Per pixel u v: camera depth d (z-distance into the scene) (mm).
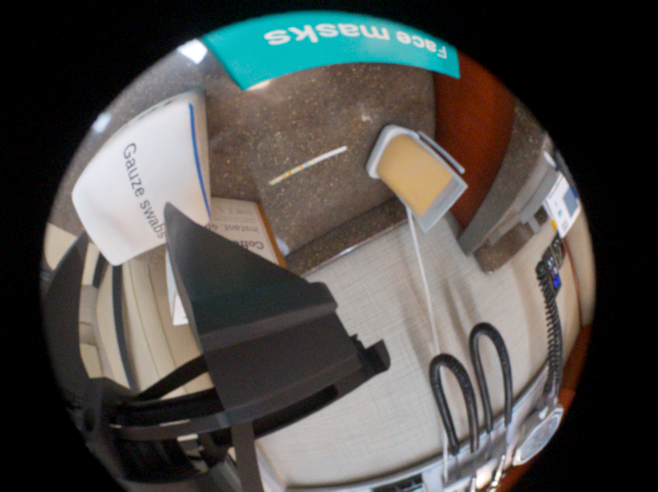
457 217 330
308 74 103
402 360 339
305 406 54
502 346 184
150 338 256
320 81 115
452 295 328
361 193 327
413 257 364
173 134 52
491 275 301
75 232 74
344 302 393
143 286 271
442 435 273
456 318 318
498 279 294
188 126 55
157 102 53
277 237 353
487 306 297
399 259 372
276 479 323
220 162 172
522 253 270
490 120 80
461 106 108
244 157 182
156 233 99
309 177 253
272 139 175
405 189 236
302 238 390
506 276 286
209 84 74
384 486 261
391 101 153
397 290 365
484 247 298
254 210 245
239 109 121
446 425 231
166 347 271
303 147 201
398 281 367
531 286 251
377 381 346
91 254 290
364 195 336
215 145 149
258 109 131
